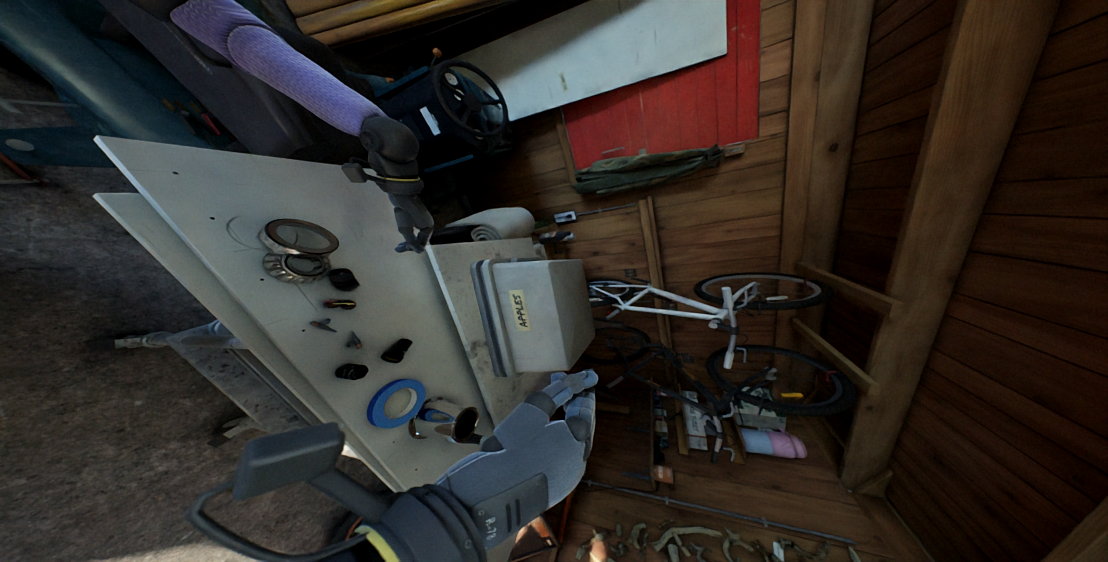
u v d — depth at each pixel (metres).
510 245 1.021
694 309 2.214
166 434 0.873
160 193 0.336
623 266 2.223
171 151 0.348
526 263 0.754
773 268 1.878
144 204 0.335
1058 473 0.831
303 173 0.479
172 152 0.349
